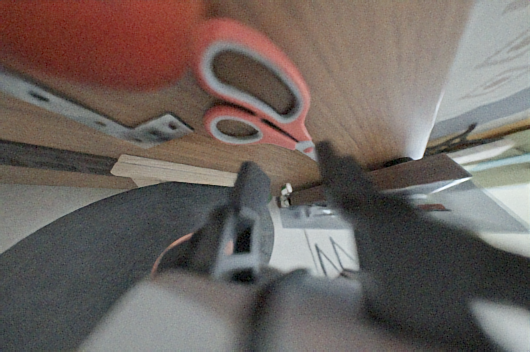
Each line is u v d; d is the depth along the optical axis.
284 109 0.083
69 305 0.096
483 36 0.517
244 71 0.060
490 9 0.443
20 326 0.084
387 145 0.148
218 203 0.185
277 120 0.082
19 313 0.084
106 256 0.111
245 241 0.058
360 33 0.050
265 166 0.175
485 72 0.669
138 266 0.123
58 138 0.089
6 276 0.083
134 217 0.126
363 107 0.088
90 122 0.076
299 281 0.051
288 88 0.070
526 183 1.441
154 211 0.137
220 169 0.171
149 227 0.132
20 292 0.086
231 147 0.121
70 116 0.071
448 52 0.060
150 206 0.135
